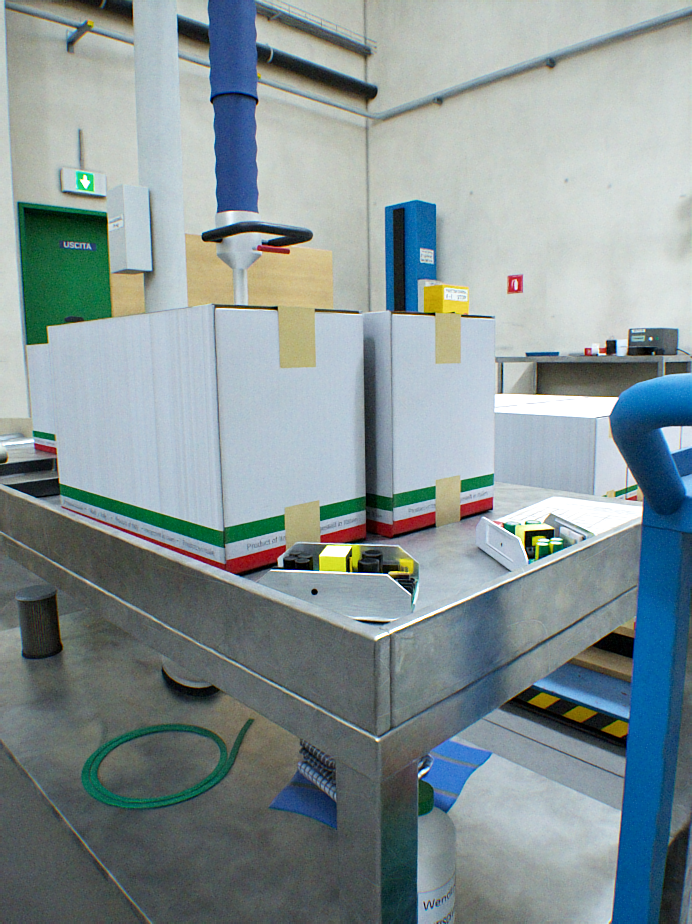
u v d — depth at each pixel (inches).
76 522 25.48
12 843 49.06
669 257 197.97
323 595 21.04
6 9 178.64
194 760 44.29
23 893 44.11
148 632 22.07
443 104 249.18
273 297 117.66
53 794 40.55
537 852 35.08
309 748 41.84
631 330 193.31
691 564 17.33
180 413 26.07
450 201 252.54
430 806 26.36
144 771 43.05
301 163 256.25
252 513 25.77
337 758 15.60
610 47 201.80
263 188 245.30
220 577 18.43
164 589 20.85
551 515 28.71
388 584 20.60
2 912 42.38
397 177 269.53
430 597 23.16
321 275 124.79
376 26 267.45
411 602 21.51
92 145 200.20
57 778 42.20
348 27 265.67
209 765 43.72
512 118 229.44
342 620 15.14
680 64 187.96
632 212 204.18
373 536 31.28
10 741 46.44
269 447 26.06
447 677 16.06
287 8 244.21
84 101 196.94
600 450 66.83
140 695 53.23
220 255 73.73
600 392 219.17
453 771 42.58
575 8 207.89
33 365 63.27
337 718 15.48
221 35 69.38
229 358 24.37
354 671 14.79
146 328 27.19
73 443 33.76
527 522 27.79
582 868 33.75
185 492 26.50
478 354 33.54
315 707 16.02
